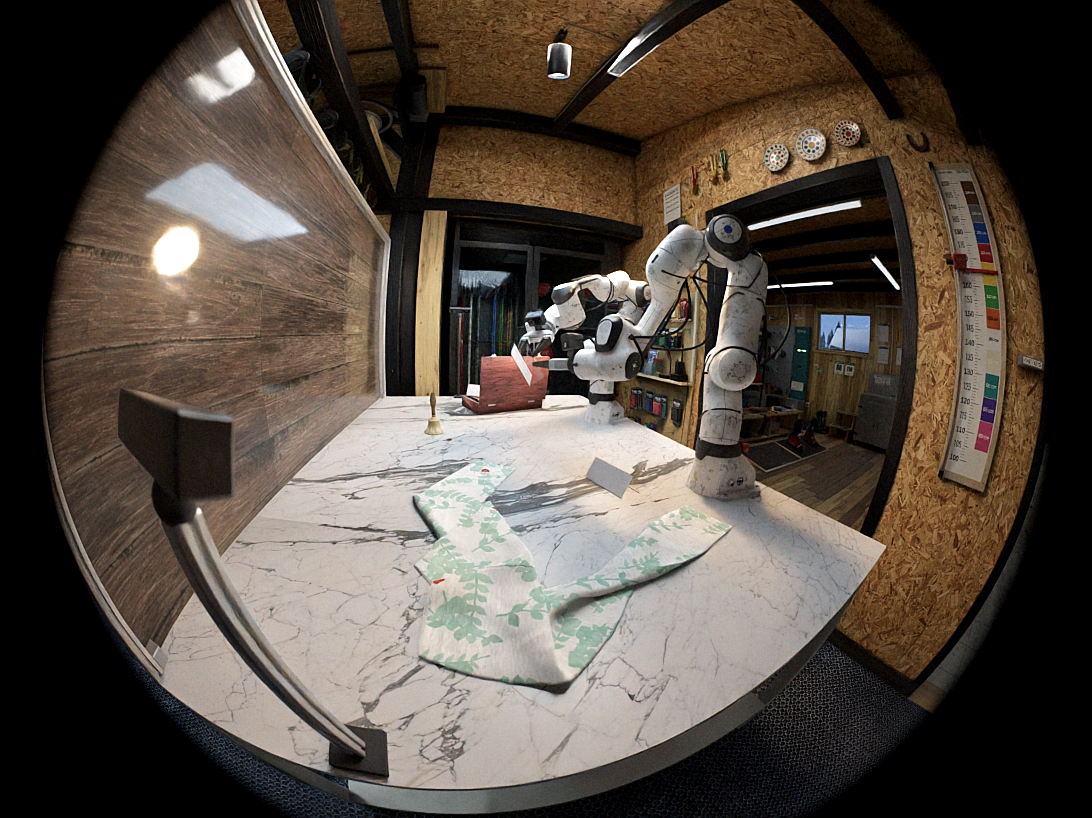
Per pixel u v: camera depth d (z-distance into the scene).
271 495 0.523
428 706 0.195
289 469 0.633
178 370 0.249
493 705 0.212
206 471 0.054
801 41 0.381
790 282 3.850
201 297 0.292
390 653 0.257
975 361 0.306
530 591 0.388
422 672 0.241
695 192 1.720
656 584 0.421
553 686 0.244
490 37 0.922
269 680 0.074
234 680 0.101
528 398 1.609
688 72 1.026
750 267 0.629
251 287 0.450
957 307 0.366
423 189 1.981
